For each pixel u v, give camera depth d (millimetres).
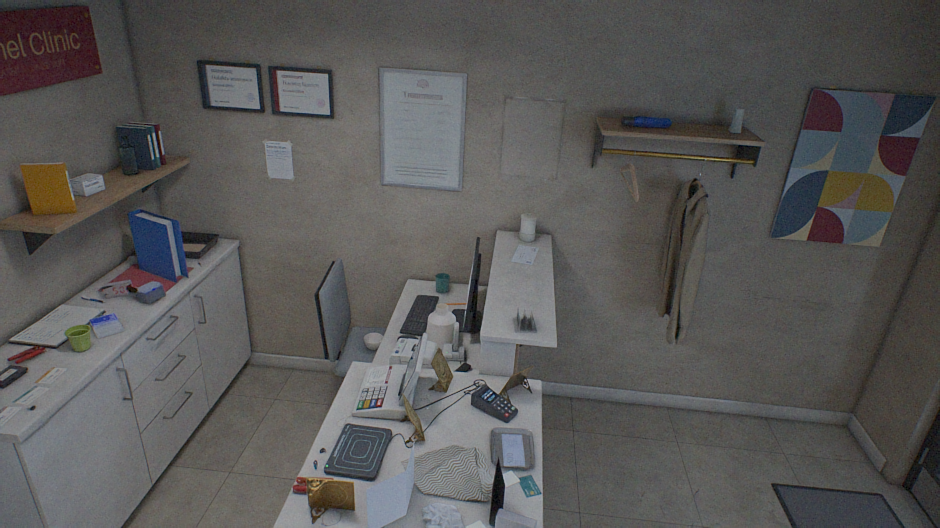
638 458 3370
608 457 3365
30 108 2565
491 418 2253
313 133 3268
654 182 3198
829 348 3516
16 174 2524
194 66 3176
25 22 2459
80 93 2843
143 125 3081
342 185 3381
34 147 2604
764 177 3129
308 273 3648
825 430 3667
